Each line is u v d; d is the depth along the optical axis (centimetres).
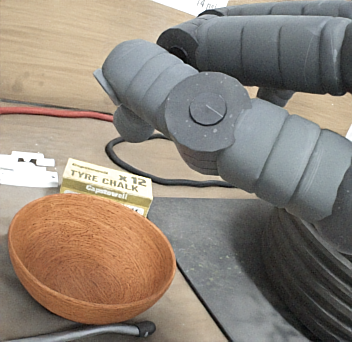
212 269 34.9
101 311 20.0
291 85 7.6
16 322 22.0
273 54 7.3
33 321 22.7
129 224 30.2
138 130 11.9
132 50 7.6
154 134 61.8
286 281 32.2
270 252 36.1
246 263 37.7
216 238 40.2
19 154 39.7
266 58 7.4
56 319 23.7
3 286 24.3
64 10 52.7
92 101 63.4
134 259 29.2
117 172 36.0
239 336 27.8
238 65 7.9
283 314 32.0
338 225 6.2
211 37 8.1
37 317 23.2
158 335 25.9
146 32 61.5
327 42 6.5
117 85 7.6
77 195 29.2
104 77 7.8
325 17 7.0
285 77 7.4
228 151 6.7
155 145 60.0
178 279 32.7
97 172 34.6
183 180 49.8
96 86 62.3
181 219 41.3
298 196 6.4
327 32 6.5
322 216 6.4
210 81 7.0
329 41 6.5
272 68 7.4
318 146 6.4
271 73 7.5
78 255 28.9
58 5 51.8
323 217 6.4
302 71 7.0
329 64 6.6
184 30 8.4
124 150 54.0
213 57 8.2
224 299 31.4
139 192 34.0
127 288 27.3
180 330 27.1
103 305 19.9
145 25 60.7
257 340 27.9
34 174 37.4
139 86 7.4
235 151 6.6
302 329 30.7
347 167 6.2
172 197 45.2
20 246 24.2
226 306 30.7
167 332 26.5
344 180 6.1
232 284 33.8
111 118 61.8
